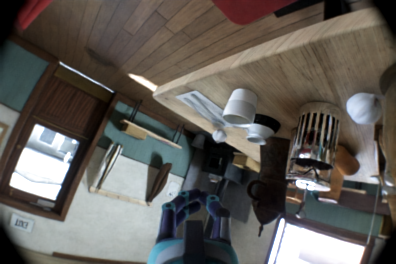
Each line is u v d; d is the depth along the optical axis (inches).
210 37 50.97
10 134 86.29
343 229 92.02
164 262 4.94
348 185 99.89
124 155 124.09
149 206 134.31
